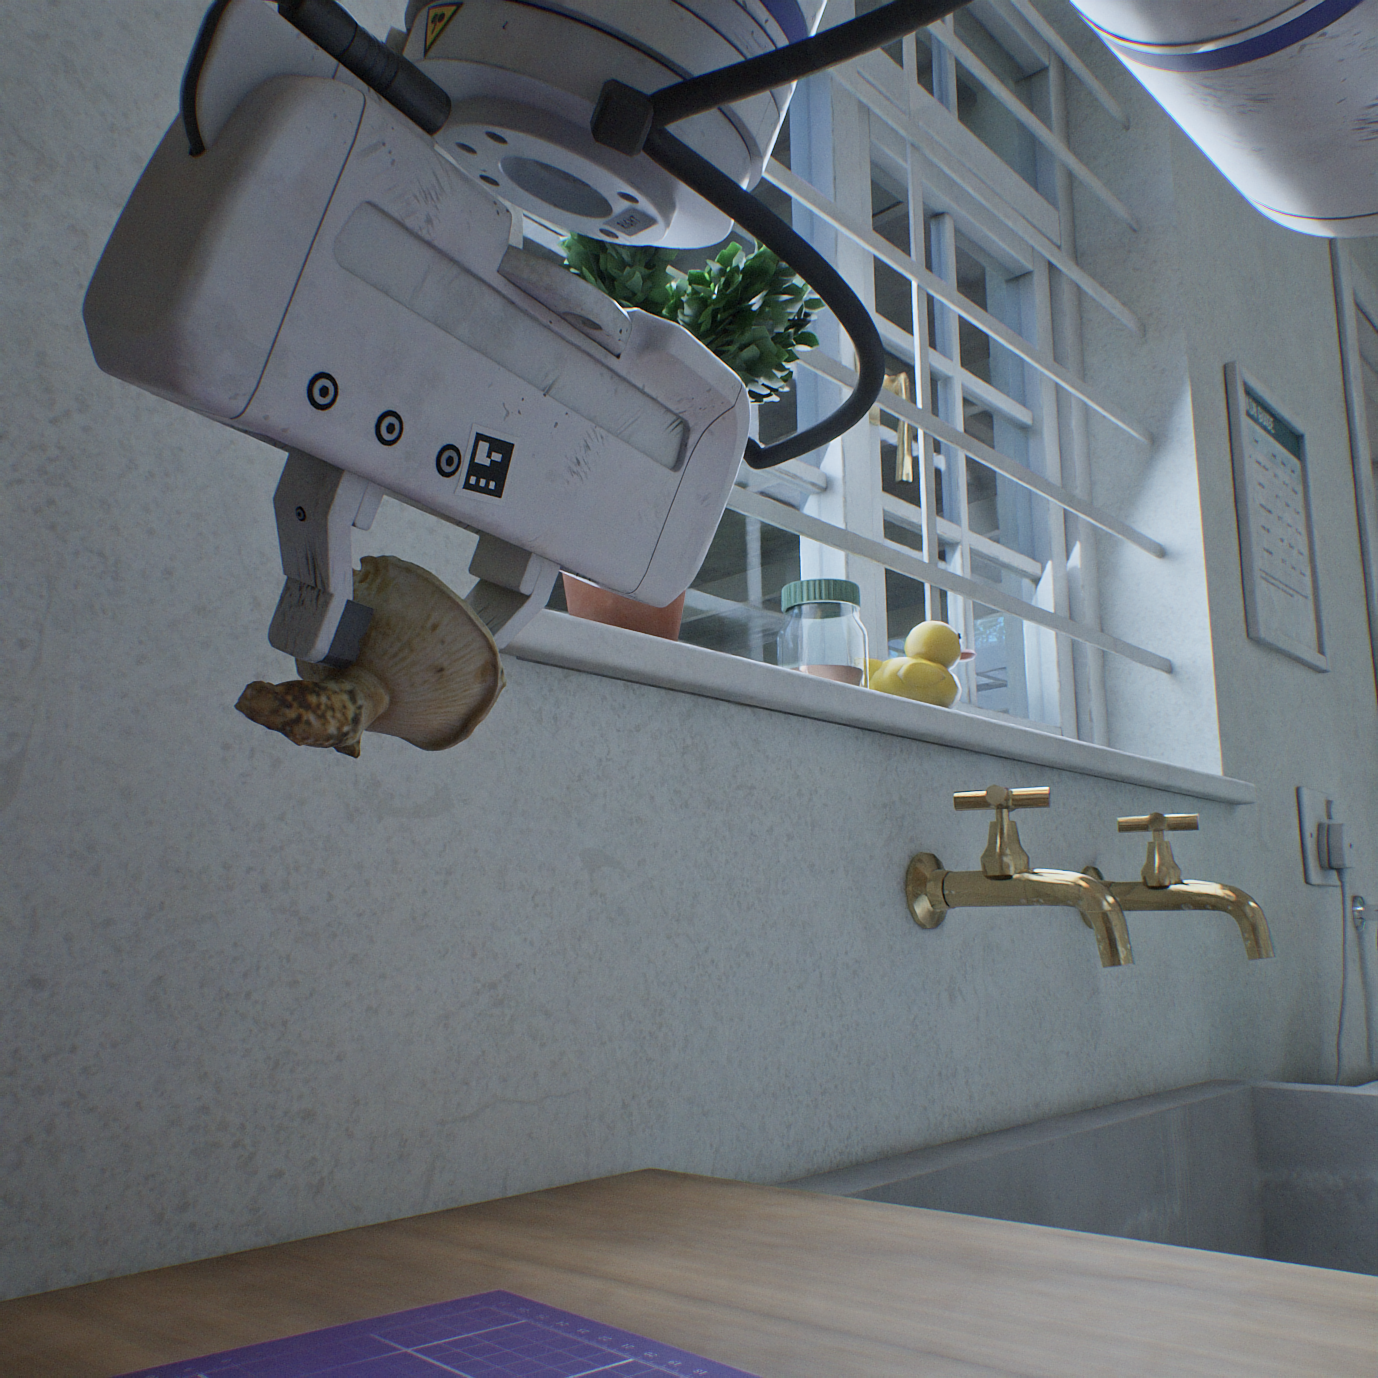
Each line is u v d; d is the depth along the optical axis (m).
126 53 0.526
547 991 0.632
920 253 1.129
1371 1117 1.112
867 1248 0.488
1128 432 1.513
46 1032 0.455
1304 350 1.873
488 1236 0.512
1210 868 1.330
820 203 1.004
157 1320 0.404
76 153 0.504
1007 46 1.559
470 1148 0.586
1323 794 1.634
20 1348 0.378
